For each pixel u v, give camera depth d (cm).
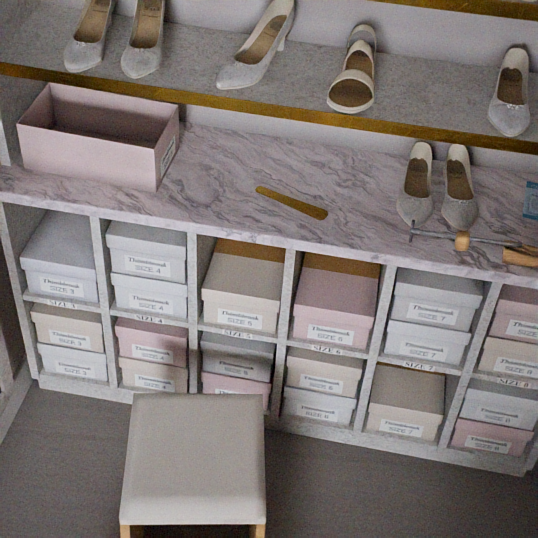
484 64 185.1
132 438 184.4
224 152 201.0
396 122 167.4
